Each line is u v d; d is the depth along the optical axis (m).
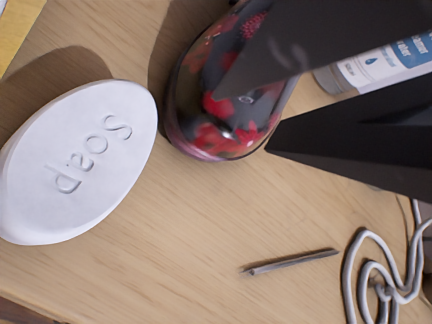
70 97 0.142
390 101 0.060
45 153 0.129
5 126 0.147
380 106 0.060
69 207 0.126
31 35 0.167
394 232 0.388
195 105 0.183
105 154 0.146
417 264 0.392
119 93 0.154
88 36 0.189
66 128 0.138
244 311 0.205
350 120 0.062
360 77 0.346
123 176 0.149
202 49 0.207
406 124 0.059
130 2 0.219
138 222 0.175
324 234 0.290
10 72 0.155
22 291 0.133
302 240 0.266
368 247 0.335
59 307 0.140
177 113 0.189
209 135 0.180
